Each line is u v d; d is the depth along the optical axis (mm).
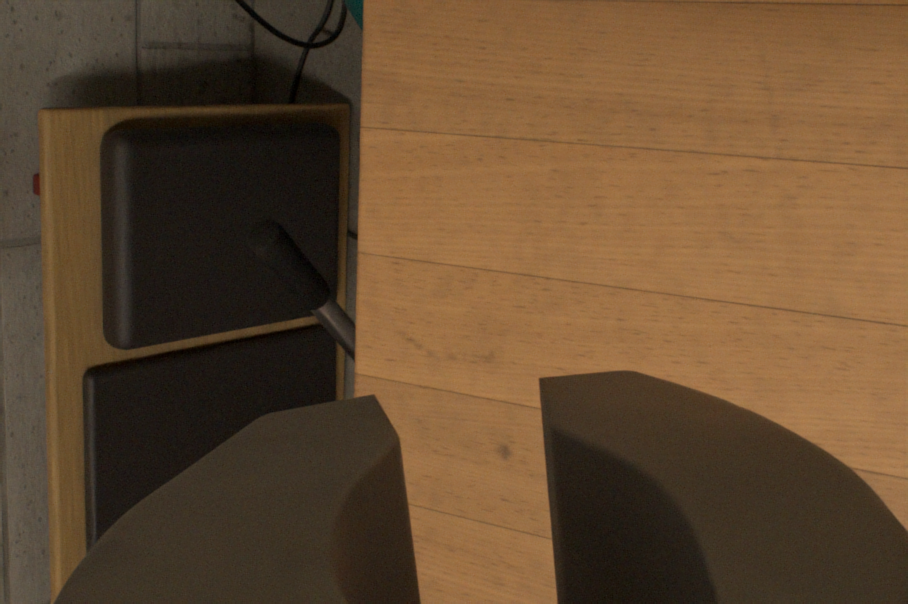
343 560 112
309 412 151
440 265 408
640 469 115
